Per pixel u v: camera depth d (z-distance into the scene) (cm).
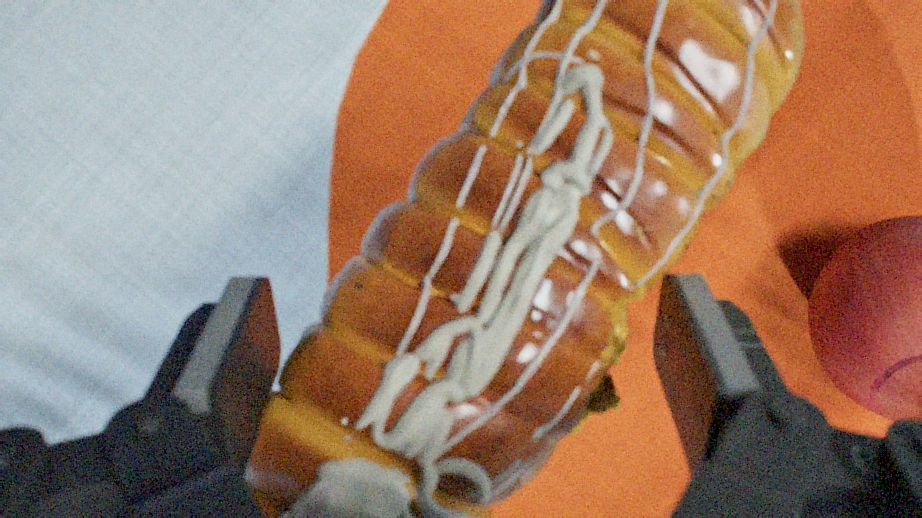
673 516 8.9
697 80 13.8
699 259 31.0
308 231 31.0
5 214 31.0
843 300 25.8
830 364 26.6
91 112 31.4
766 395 11.4
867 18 31.9
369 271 14.0
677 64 13.8
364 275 14.0
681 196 13.9
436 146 14.7
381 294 13.7
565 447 30.3
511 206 13.4
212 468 10.2
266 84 31.5
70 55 31.6
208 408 11.9
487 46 31.7
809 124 31.5
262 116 31.4
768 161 31.3
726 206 31.2
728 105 13.9
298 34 31.7
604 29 14.0
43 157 31.3
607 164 13.5
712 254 31.0
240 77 31.6
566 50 13.8
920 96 31.6
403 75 31.6
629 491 30.2
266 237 31.0
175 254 30.9
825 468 10.9
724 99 13.9
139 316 30.7
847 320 25.5
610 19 14.0
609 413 30.4
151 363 30.6
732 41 14.0
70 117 31.4
